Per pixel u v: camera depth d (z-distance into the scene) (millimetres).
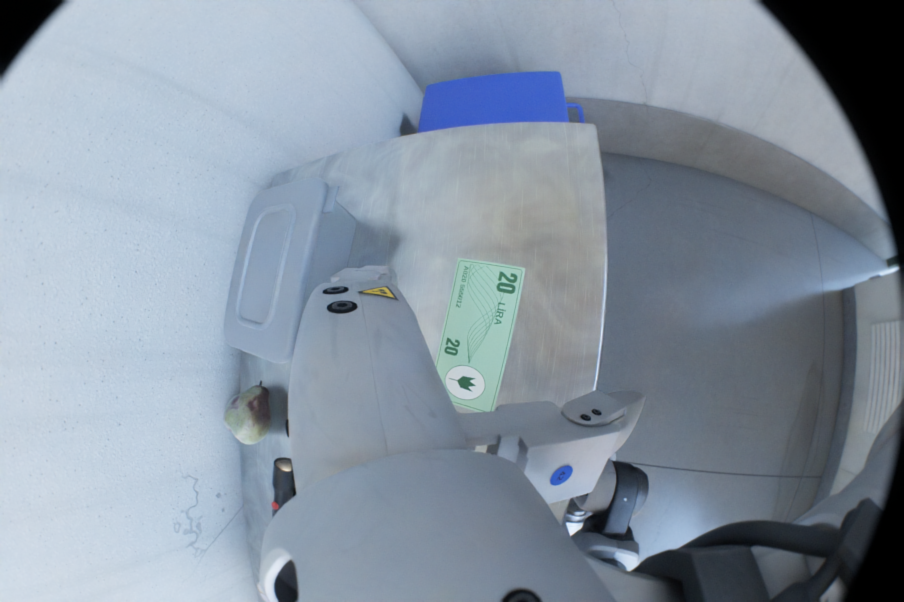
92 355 228
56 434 177
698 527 716
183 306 346
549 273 253
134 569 249
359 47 503
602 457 78
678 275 810
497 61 612
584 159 230
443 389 68
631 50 378
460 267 290
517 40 504
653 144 721
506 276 270
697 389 778
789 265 515
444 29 513
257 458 433
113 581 207
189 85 235
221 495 426
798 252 472
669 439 825
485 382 279
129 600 221
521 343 265
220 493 424
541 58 550
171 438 343
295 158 467
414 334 75
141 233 263
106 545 216
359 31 479
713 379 745
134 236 255
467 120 564
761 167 443
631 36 329
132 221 247
